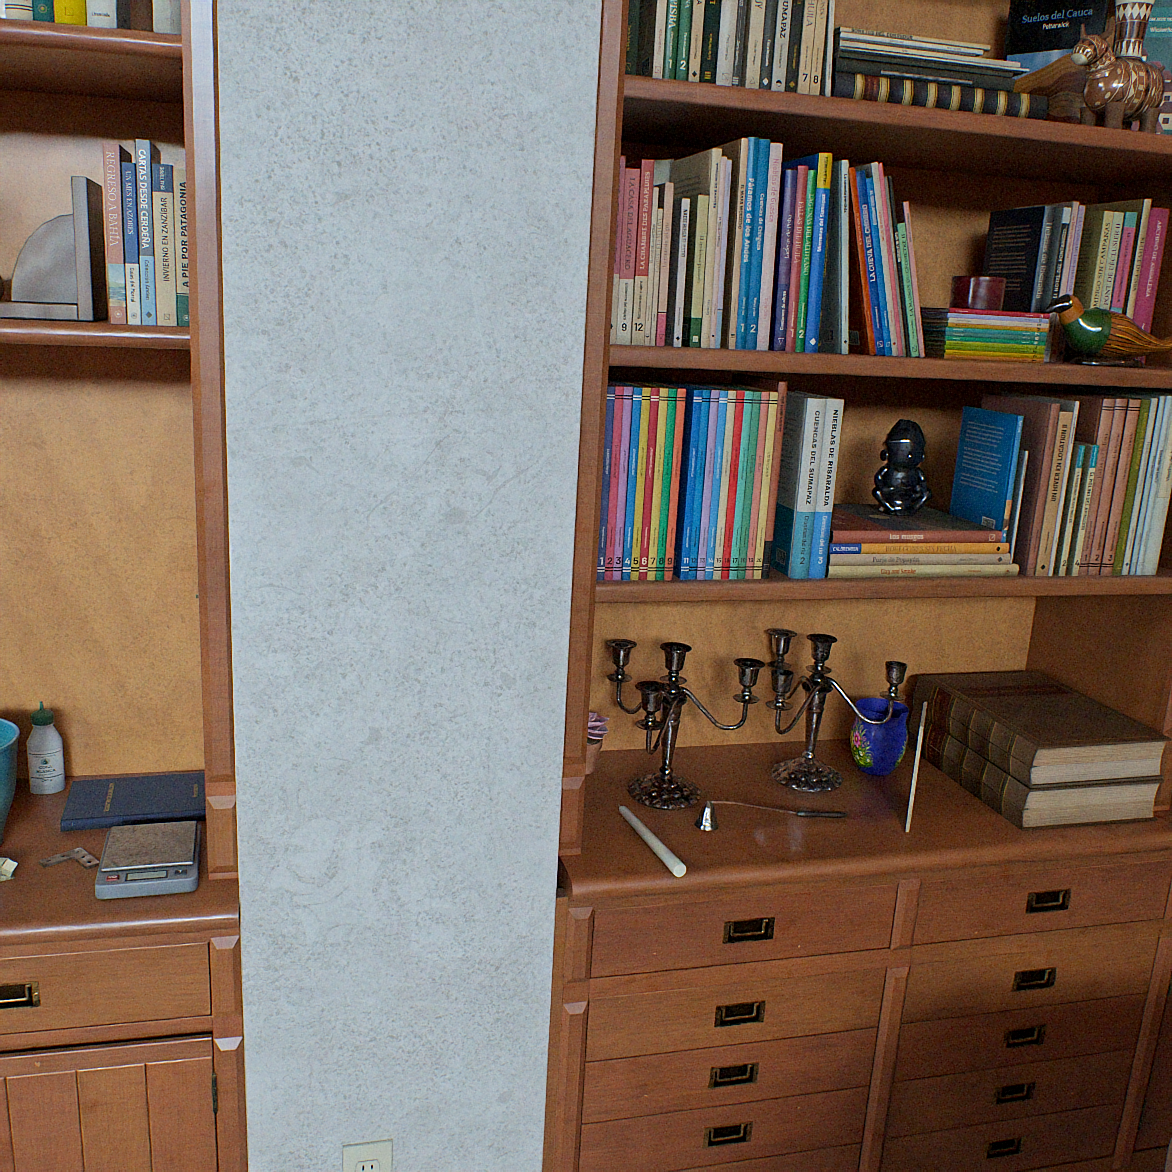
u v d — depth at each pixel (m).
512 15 1.298
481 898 1.580
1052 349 1.794
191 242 1.329
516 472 1.437
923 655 2.178
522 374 1.407
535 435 1.431
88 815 1.672
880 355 1.625
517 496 1.445
